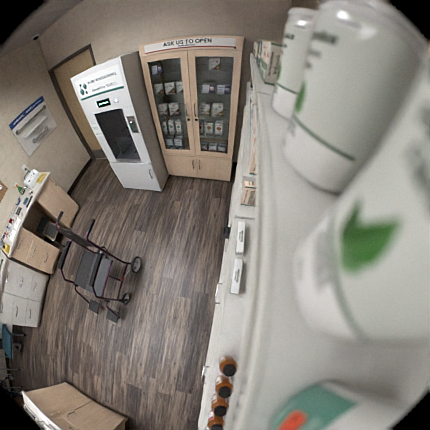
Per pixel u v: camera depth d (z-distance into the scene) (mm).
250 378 67
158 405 907
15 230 935
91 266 1229
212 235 1970
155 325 1433
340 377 57
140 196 2248
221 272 1630
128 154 1816
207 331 1430
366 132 73
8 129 698
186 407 929
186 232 1984
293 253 109
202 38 782
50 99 1219
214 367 419
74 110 1720
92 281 978
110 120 1482
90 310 1419
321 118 91
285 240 114
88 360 1069
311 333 80
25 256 1047
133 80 1014
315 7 264
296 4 419
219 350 455
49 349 962
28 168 1261
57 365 867
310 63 73
